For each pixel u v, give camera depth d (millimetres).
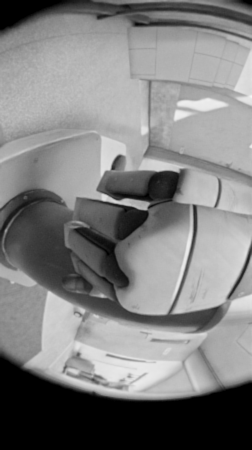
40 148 151
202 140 1245
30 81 144
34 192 160
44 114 265
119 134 804
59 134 216
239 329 793
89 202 60
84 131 253
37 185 169
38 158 153
